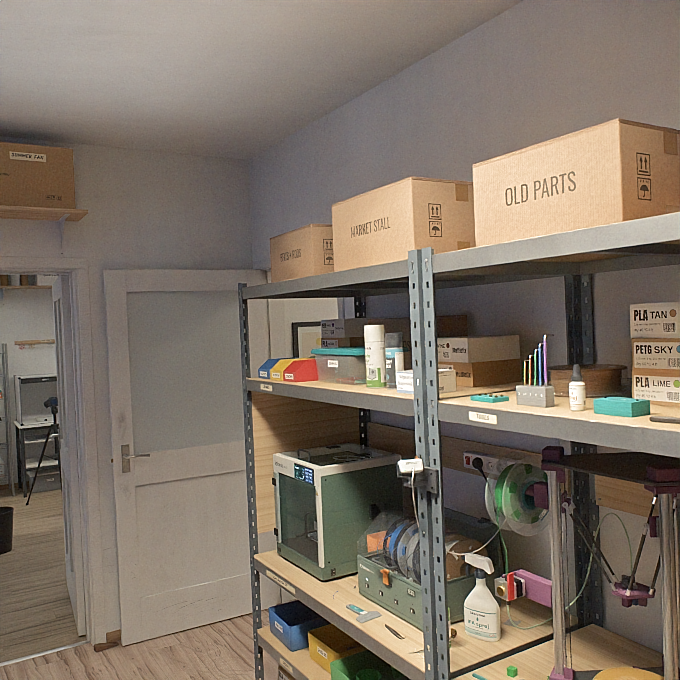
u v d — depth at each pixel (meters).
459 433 2.565
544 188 1.505
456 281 2.511
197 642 3.640
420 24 2.345
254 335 3.990
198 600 3.817
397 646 1.955
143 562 3.685
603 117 1.961
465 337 2.107
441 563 1.716
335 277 2.108
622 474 1.429
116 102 3.007
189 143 3.715
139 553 3.675
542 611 2.146
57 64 2.559
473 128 2.426
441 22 2.336
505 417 1.503
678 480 1.352
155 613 3.701
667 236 1.154
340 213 2.239
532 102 2.186
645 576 1.910
